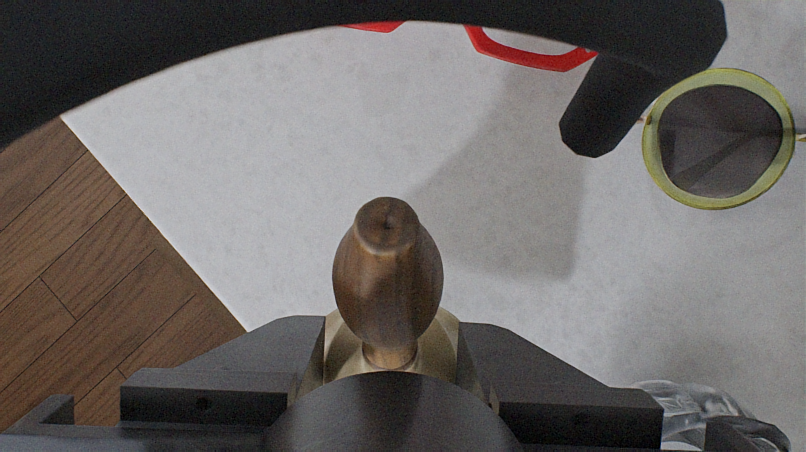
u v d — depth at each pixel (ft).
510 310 1.044
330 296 1.066
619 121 0.218
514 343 0.677
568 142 0.244
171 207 1.088
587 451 0.444
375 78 1.069
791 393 1.011
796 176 1.018
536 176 1.047
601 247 1.037
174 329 3.099
